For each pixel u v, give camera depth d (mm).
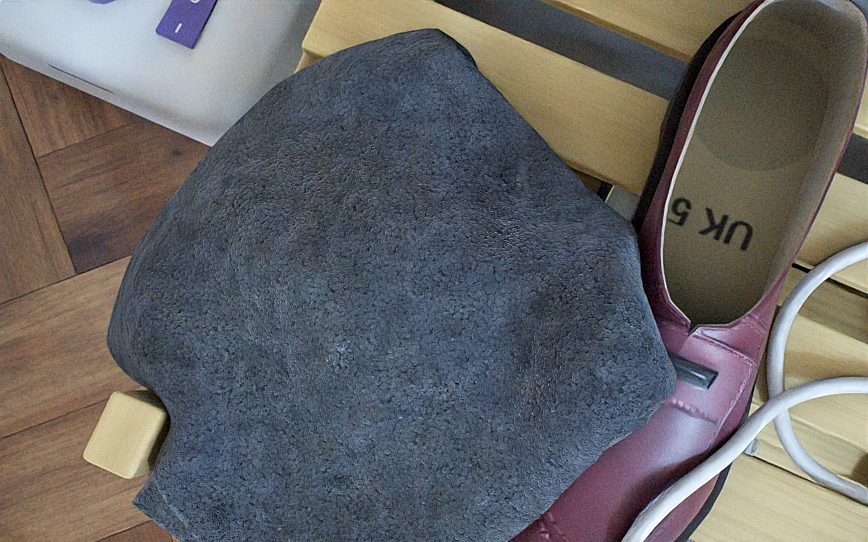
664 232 480
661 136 487
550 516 455
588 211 459
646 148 504
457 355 442
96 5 883
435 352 446
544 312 425
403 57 481
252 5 887
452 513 448
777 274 441
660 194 450
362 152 474
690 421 446
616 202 715
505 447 438
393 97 477
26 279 1063
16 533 1040
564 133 505
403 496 457
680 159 441
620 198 715
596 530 452
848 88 454
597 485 452
